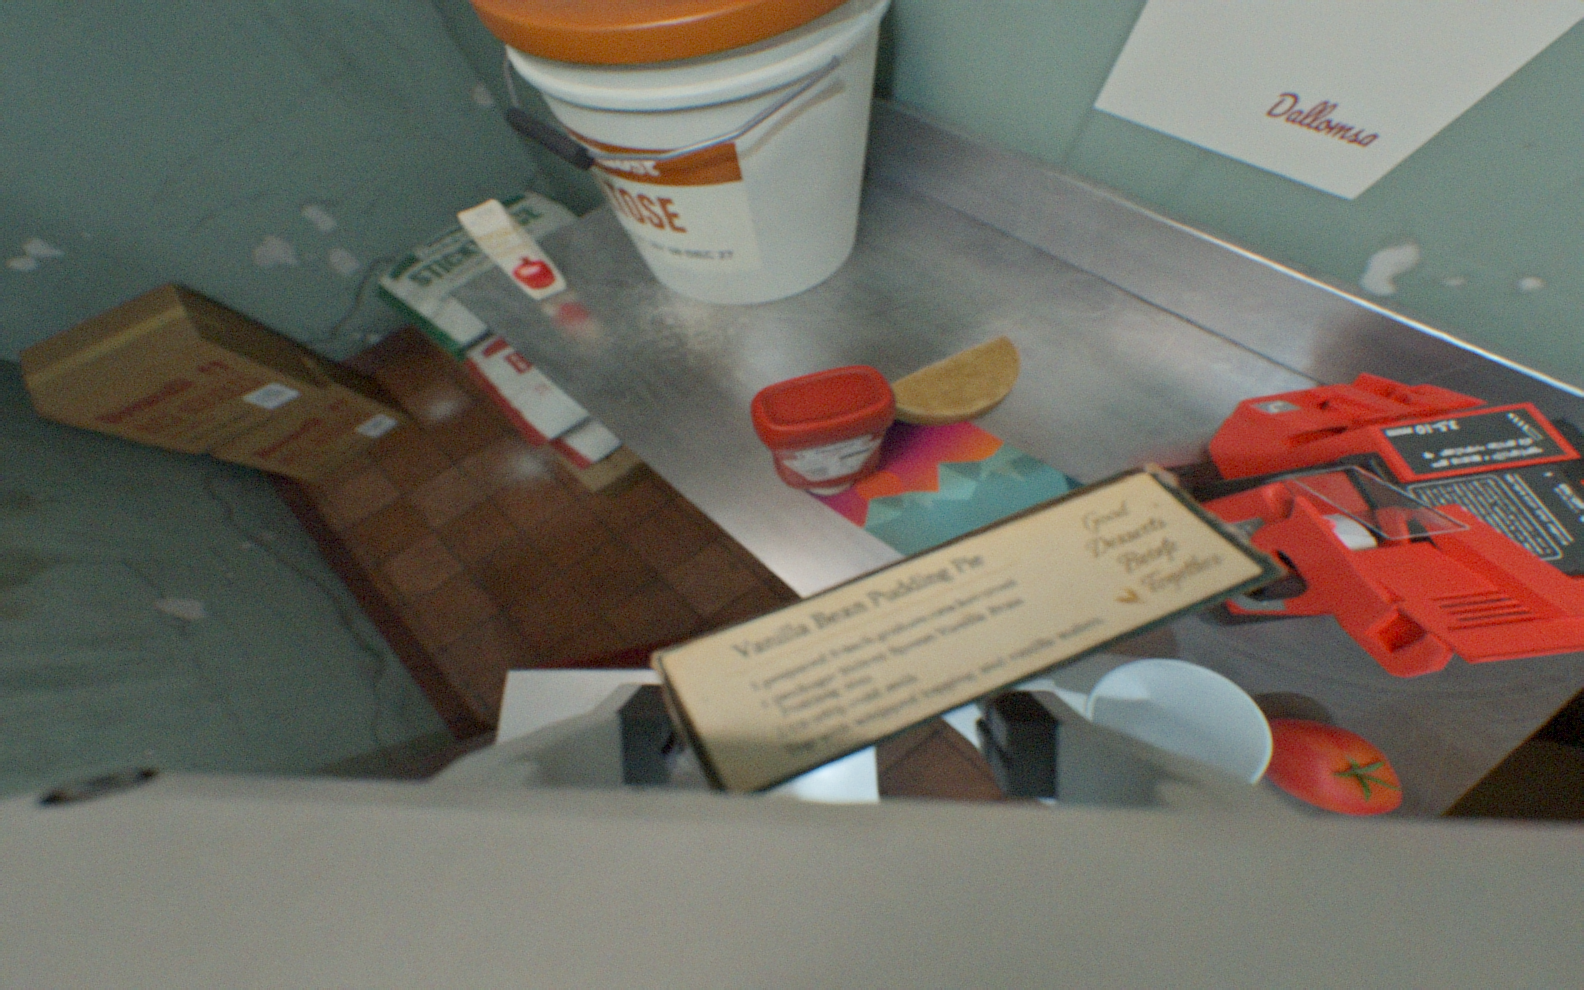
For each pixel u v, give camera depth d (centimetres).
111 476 105.9
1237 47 30.3
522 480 146.0
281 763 81.5
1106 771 7.3
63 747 64.2
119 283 113.2
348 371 157.5
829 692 7.8
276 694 90.9
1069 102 38.9
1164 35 32.1
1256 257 36.2
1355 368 37.6
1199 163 36.4
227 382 116.4
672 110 29.5
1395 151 29.3
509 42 28.1
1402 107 27.8
